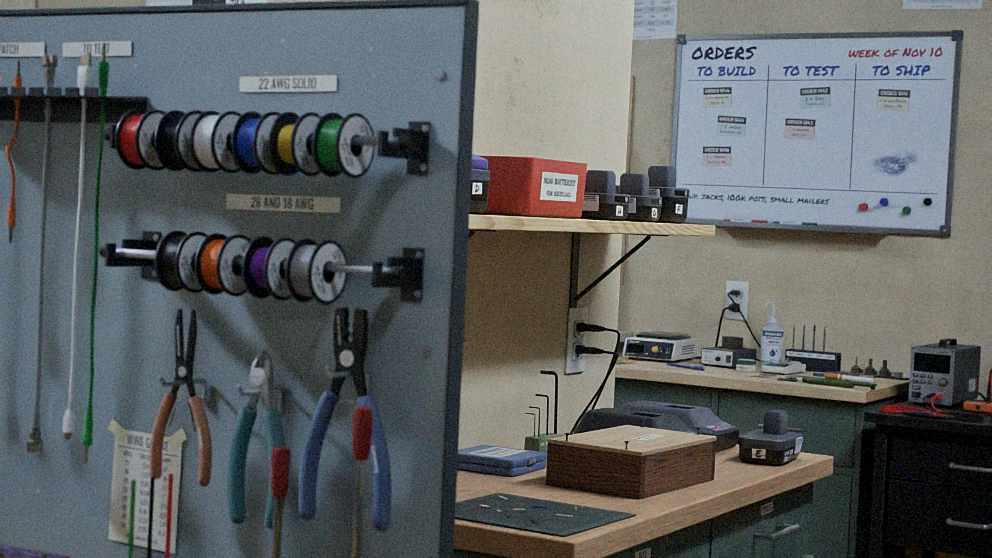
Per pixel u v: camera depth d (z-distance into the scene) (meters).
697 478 2.363
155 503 1.553
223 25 1.508
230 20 1.504
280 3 1.472
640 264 4.907
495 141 2.518
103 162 1.585
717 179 4.769
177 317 1.494
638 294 4.911
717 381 4.250
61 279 1.614
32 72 1.631
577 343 2.791
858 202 4.557
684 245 4.834
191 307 1.531
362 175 1.391
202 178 1.522
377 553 1.426
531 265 2.644
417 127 1.399
